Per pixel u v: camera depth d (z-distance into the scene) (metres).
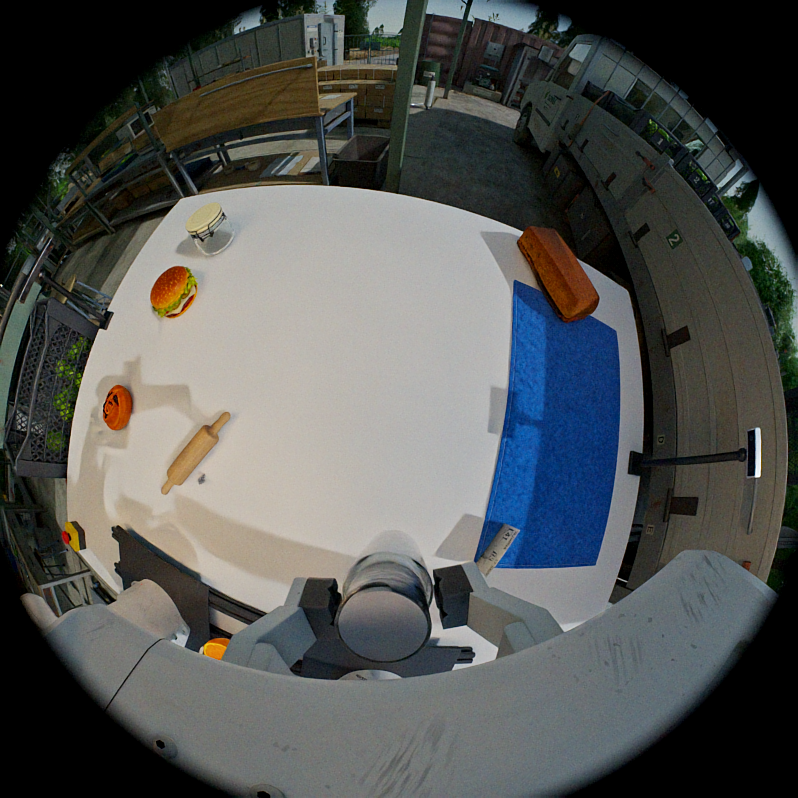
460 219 0.569
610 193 0.723
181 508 0.385
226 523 0.394
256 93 0.550
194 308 0.462
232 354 0.453
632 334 0.569
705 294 0.351
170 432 0.410
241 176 1.373
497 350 0.503
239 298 0.475
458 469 0.453
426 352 0.487
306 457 0.433
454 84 2.930
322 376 0.461
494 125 2.294
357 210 0.546
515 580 0.421
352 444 0.445
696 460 0.293
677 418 0.484
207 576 0.364
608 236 0.899
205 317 0.461
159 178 1.176
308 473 0.429
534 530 0.439
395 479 0.440
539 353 0.508
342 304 0.491
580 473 0.469
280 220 0.525
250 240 0.507
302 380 0.457
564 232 1.780
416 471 0.446
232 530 0.393
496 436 0.470
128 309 0.444
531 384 0.492
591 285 0.469
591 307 0.476
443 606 0.064
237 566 0.379
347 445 0.444
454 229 0.559
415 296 0.508
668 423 0.520
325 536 0.411
